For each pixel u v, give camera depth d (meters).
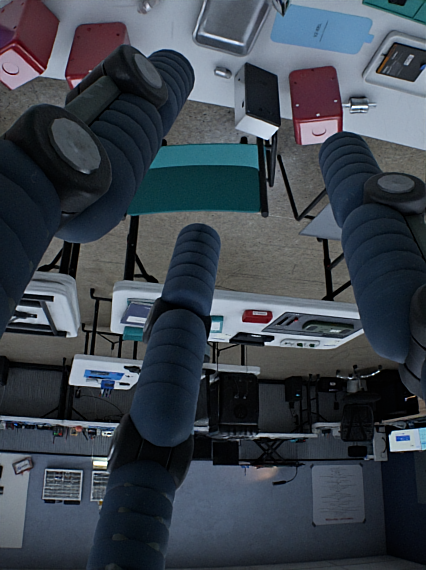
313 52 0.717
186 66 0.119
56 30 0.641
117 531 0.087
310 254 3.079
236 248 3.011
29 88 1.707
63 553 5.683
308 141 0.752
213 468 6.577
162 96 0.092
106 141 0.069
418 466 6.301
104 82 0.082
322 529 6.622
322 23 0.664
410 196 0.098
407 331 0.075
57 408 5.966
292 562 6.344
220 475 6.564
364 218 0.097
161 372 0.110
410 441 6.297
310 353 5.656
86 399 6.466
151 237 2.877
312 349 5.469
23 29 0.578
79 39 0.650
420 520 6.085
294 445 6.976
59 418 5.819
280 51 0.718
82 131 0.061
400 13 0.639
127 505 0.091
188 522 6.217
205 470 6.539
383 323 0.077
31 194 0.050
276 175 2.256
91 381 4.173
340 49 0.709
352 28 0.670
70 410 6.192
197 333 0.124
